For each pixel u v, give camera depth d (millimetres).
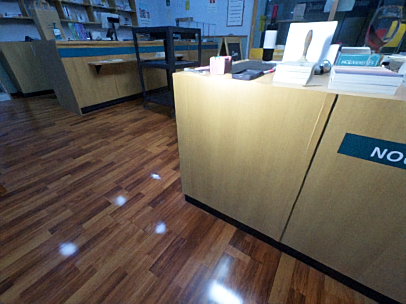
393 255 602
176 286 786
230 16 4469
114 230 1018
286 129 615
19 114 2607
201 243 957
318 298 751
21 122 2354
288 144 634
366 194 566
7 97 3224
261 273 831
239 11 4315
